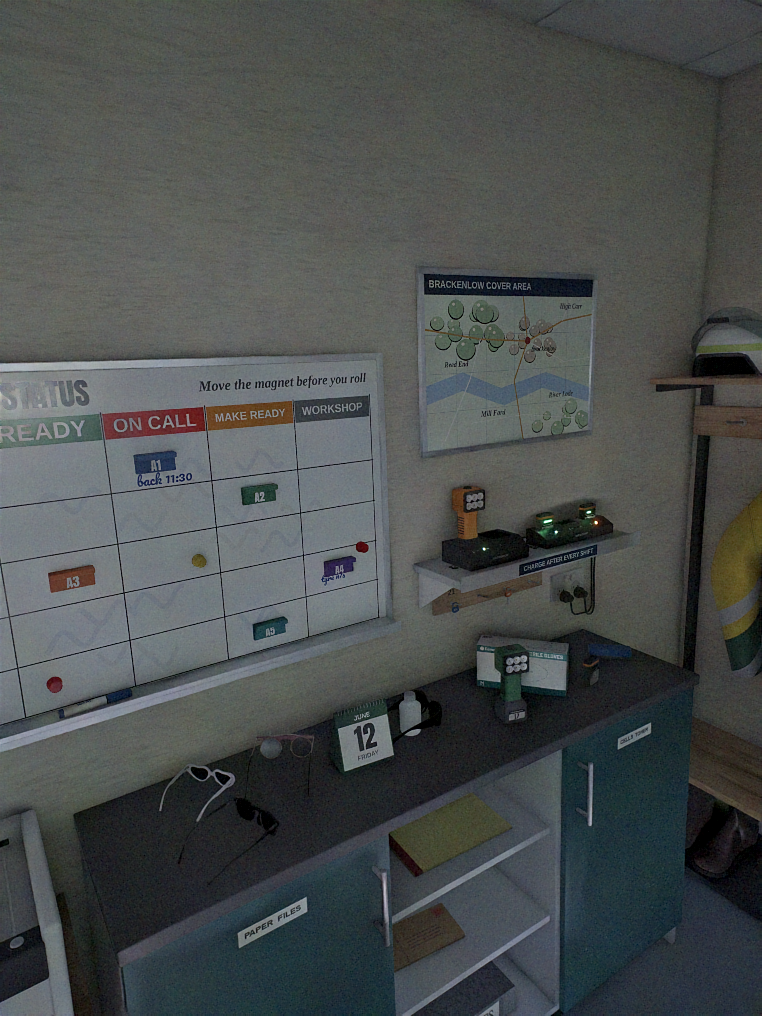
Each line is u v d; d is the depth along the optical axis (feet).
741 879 7.433
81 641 4.451
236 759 5.190
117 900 3.897
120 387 4.321
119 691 4.540
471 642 6.485
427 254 5.484
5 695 4.259
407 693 5.400
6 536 4.112
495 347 6.003
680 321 7.406
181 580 4.749
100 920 4.198
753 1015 6.246
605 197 6.471
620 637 7.773
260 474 4.942
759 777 7.206
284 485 5.063
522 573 5.734
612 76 6.258
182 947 3.806
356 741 4.990
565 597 6.938
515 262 6.001
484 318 5.880
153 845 4.315
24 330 4.034
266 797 4.726
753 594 7.014
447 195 5.496
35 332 4.066
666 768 6.279
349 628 5.581
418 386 5.650
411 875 5.209
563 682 5.883
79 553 4.352
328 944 4.387
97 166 4.105
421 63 5.175
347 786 4.807
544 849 5.799
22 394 4.034
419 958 5.493
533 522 6.680
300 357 4.947
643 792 6.132
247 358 4.729
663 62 6.584
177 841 4.339
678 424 7.701
